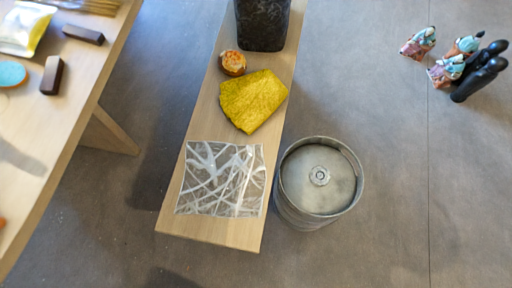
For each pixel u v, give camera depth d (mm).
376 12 1867
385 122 1584
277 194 1173
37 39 771
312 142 1161
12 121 721
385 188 1451
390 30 1815
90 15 845
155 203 1415
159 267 1312
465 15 1854
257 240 922
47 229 1369
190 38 1781
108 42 811
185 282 1290
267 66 1165
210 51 1748
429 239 1365
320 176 1070
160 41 1771
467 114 1605
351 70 1706
